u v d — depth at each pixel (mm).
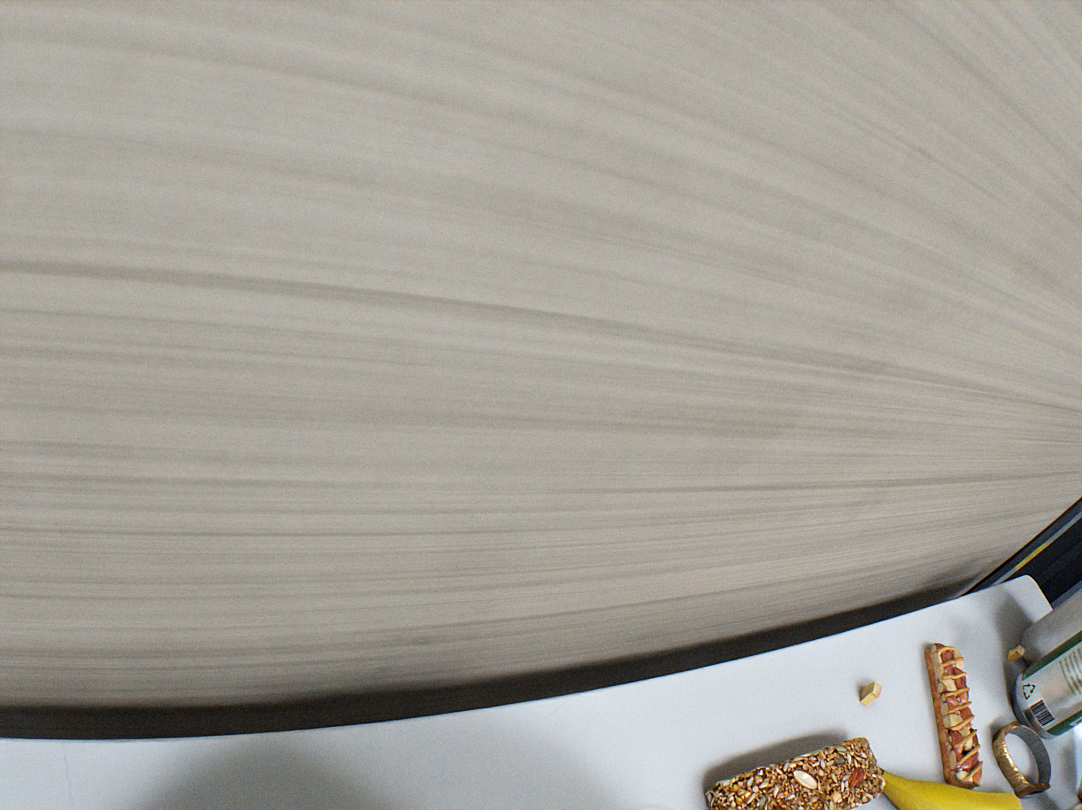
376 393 178
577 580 305
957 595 700
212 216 125
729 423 244
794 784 321
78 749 218
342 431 184
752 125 149
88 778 213
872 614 586
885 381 259
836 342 227
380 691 342
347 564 236
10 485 156
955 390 289
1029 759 430
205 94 106
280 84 110
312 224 134
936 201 187
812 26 132
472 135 131
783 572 394
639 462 244
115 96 99
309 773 257
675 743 338
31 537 173
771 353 219
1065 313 272
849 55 140
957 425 320
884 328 230
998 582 2004
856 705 405
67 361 136
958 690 431
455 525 238
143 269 127
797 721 378
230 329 147
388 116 122
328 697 329
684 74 134
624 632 381
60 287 122
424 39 113
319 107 116
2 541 170
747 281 189
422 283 156
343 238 140
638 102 136
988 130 170
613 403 213
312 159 124
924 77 150
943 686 432
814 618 512
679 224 166
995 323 255
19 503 162
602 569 304
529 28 117
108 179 110
